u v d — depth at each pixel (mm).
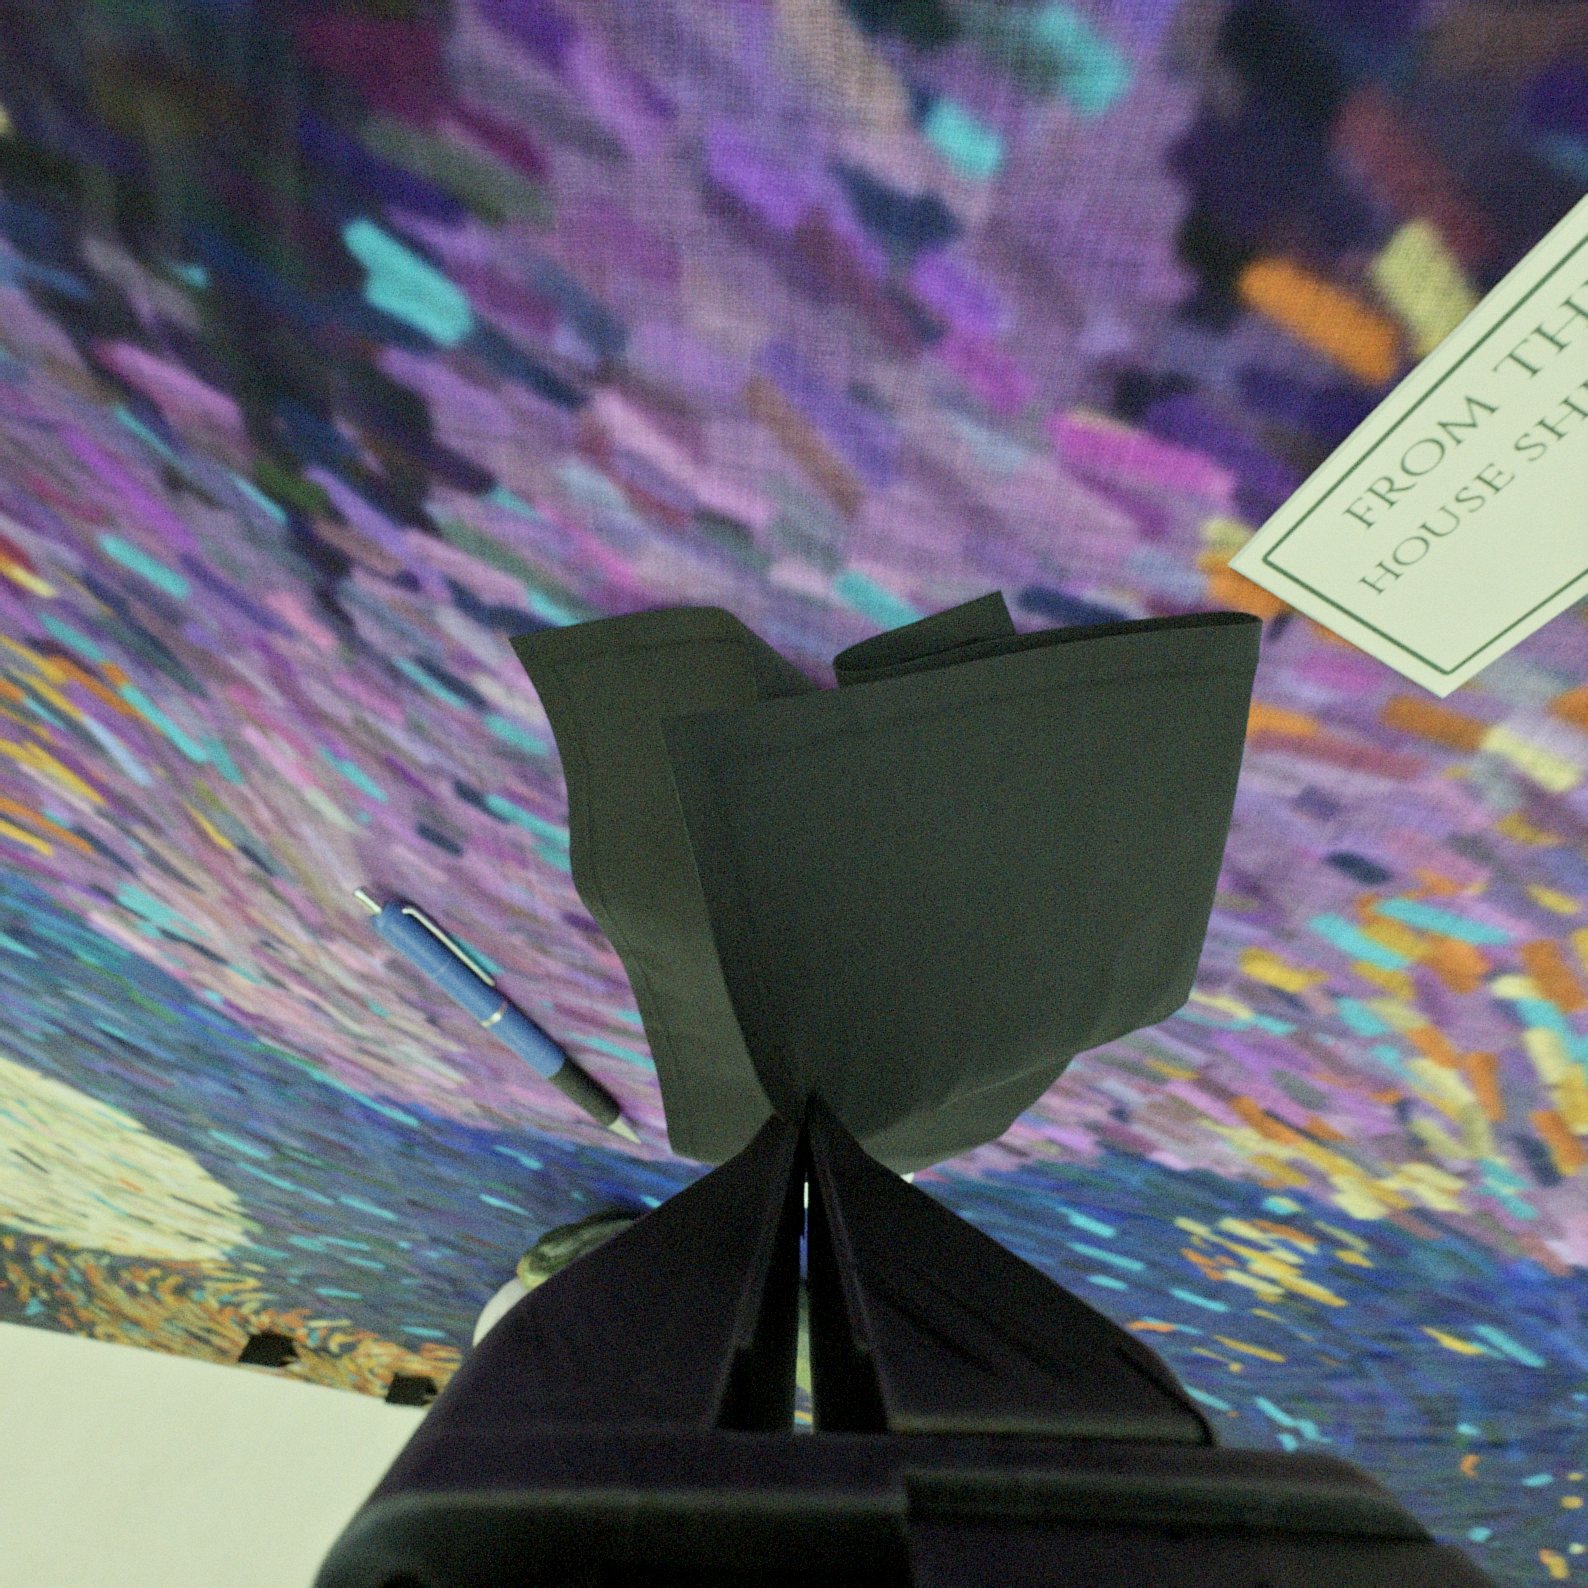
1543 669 139
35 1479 725
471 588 167
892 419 133
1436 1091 208
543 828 206
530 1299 62
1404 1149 224
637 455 144
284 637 183
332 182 126
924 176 113
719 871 118
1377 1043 201
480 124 118
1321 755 156
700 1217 77
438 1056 287
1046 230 114
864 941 134
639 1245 71
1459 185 105
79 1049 332
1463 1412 311
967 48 104
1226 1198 255
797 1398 449
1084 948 148
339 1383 604
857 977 132
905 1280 65
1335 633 141
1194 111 104
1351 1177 237
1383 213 107
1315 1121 224
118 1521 705
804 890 129
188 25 118
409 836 217
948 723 144
